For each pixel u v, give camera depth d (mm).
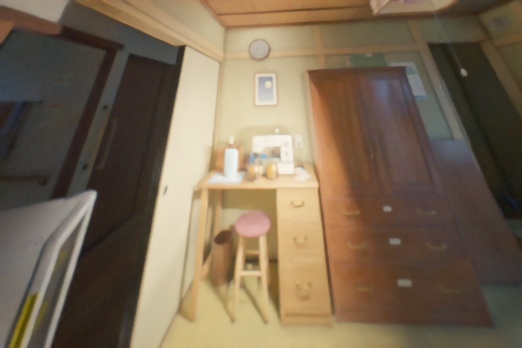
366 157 1500
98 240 1884
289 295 1188
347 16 2410
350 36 2445
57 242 734
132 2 957
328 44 2418
